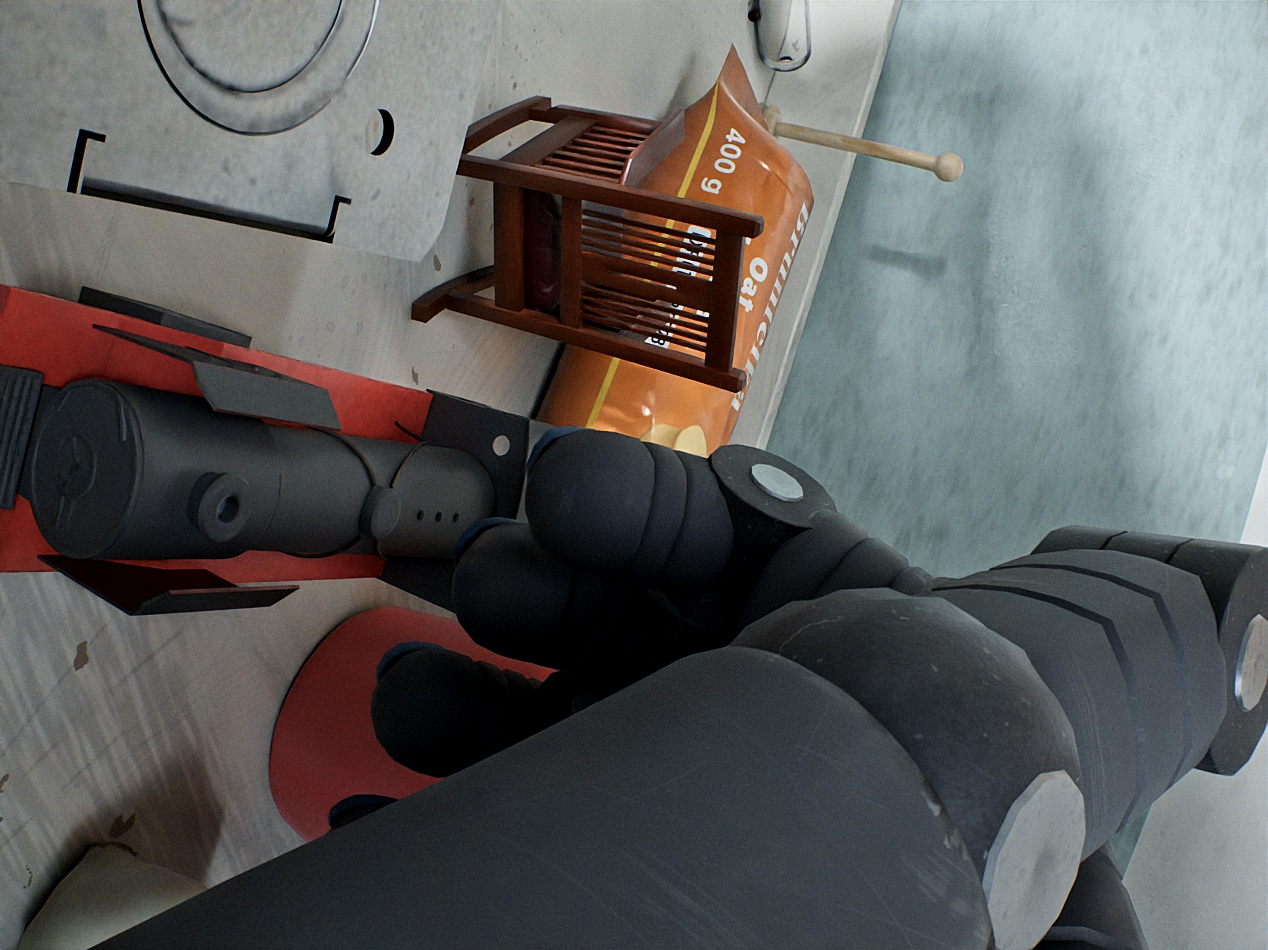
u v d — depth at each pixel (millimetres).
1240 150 404
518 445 223
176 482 138
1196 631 82
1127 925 86
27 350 138
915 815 54
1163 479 407
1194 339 407
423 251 114
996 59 448
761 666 62
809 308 466
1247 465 395
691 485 134
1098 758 69
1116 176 424
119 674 210
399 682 147
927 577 134
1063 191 432
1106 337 421
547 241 254
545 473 131
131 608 143
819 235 455
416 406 227
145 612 143
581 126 267
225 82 79
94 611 199
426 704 145
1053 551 103
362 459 182
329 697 263
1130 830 398
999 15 449
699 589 137
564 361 345
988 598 80
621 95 342
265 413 150
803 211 354
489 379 323
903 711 60
